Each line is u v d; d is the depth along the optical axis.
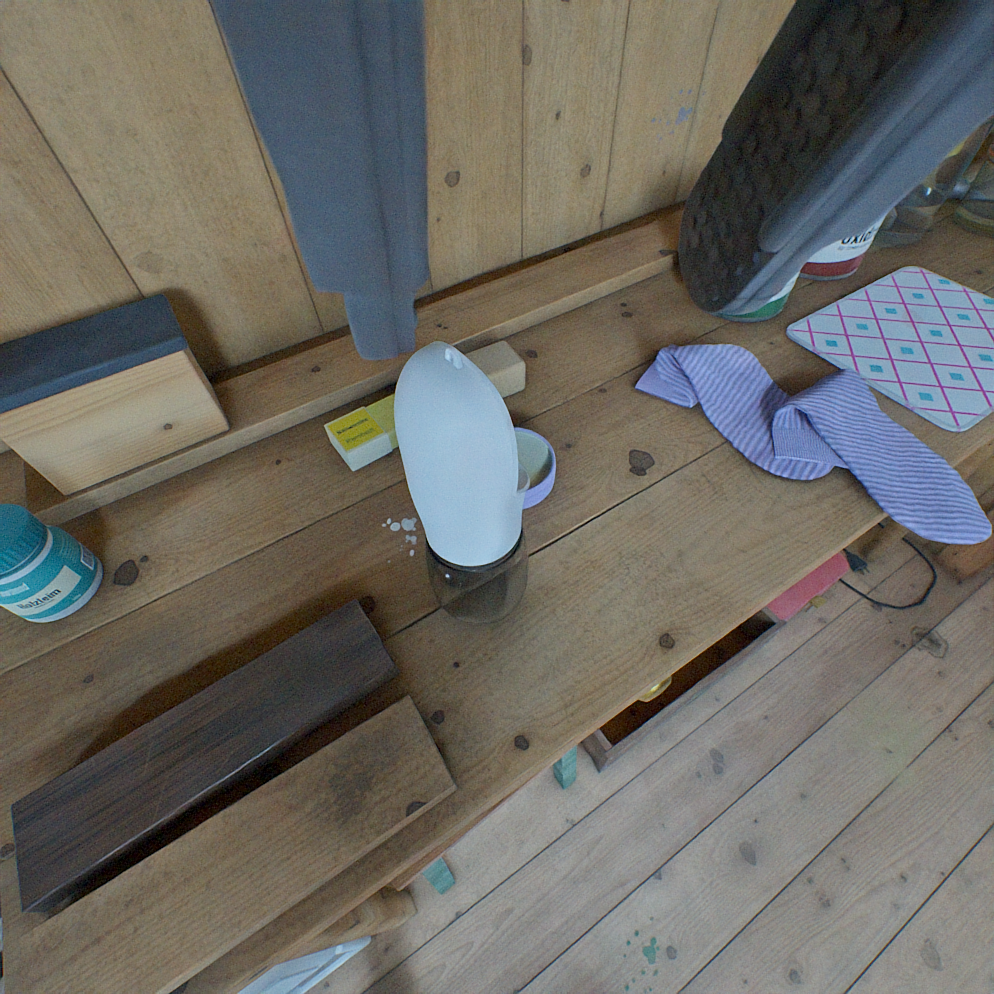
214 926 0.261
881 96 0.065
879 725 1.131
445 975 0.913
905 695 1.167
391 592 0.391
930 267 0.631
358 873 0.286
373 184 0.059
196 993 0.259
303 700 0.327
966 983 0.881
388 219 0.065
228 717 0.322
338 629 0.355
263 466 0.474
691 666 1.201
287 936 0.271
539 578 0.393
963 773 1.070
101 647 0.373
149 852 0.296
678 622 0.368
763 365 0.533
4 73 0.350
